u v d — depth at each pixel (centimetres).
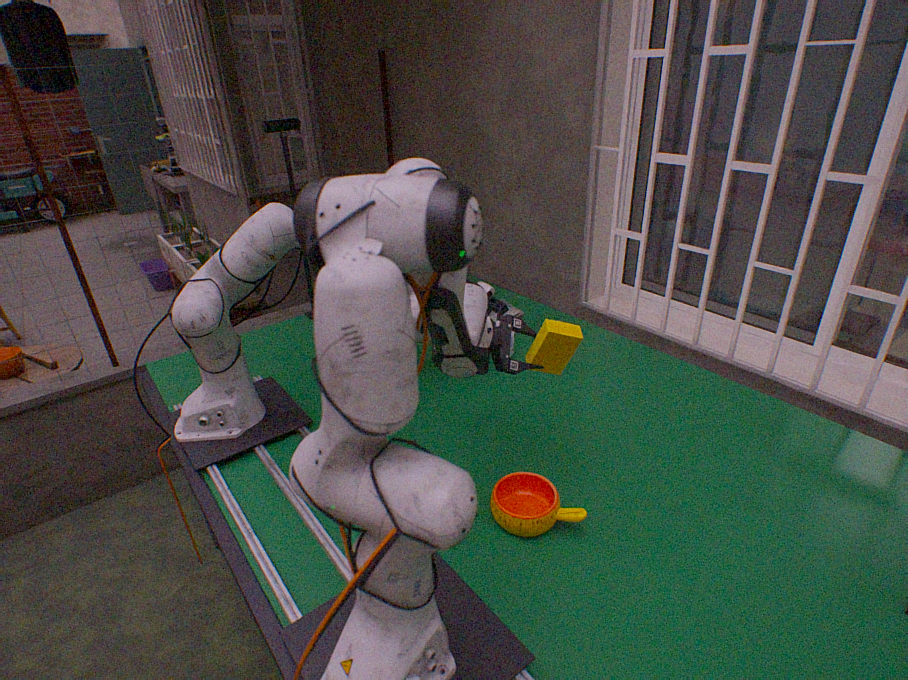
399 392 56.8
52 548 213.9
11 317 429.0
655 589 92.4
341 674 72.1
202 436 131.2
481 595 92.9
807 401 144.8
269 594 94.7
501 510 102.8
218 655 171.8
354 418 56.6
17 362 231.3
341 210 56.5
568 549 100.8
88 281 498.2
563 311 210.4
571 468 120.7
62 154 695.0
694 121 142.4
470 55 207.0
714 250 149.5
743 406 138.9
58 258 567.8
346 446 59.5
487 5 192.0
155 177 536.6
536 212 205.2
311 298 197.2
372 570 64.0
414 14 226.2
